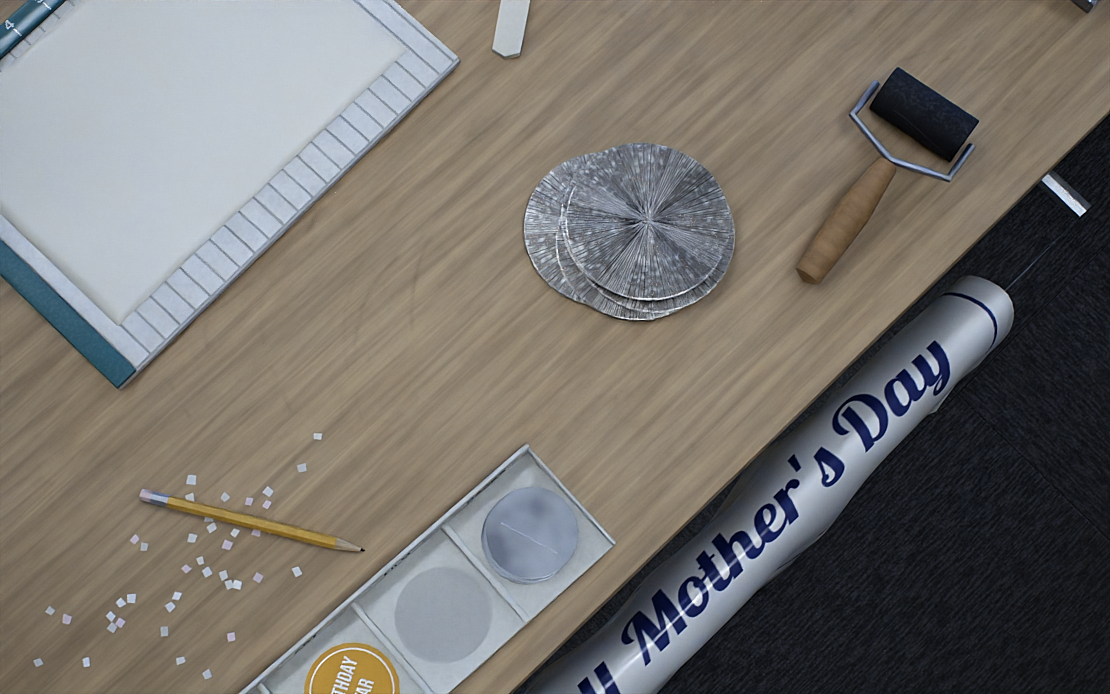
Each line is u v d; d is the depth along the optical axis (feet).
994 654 6.043
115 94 3.349
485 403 3.229
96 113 3.339
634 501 3.186
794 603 6.078
